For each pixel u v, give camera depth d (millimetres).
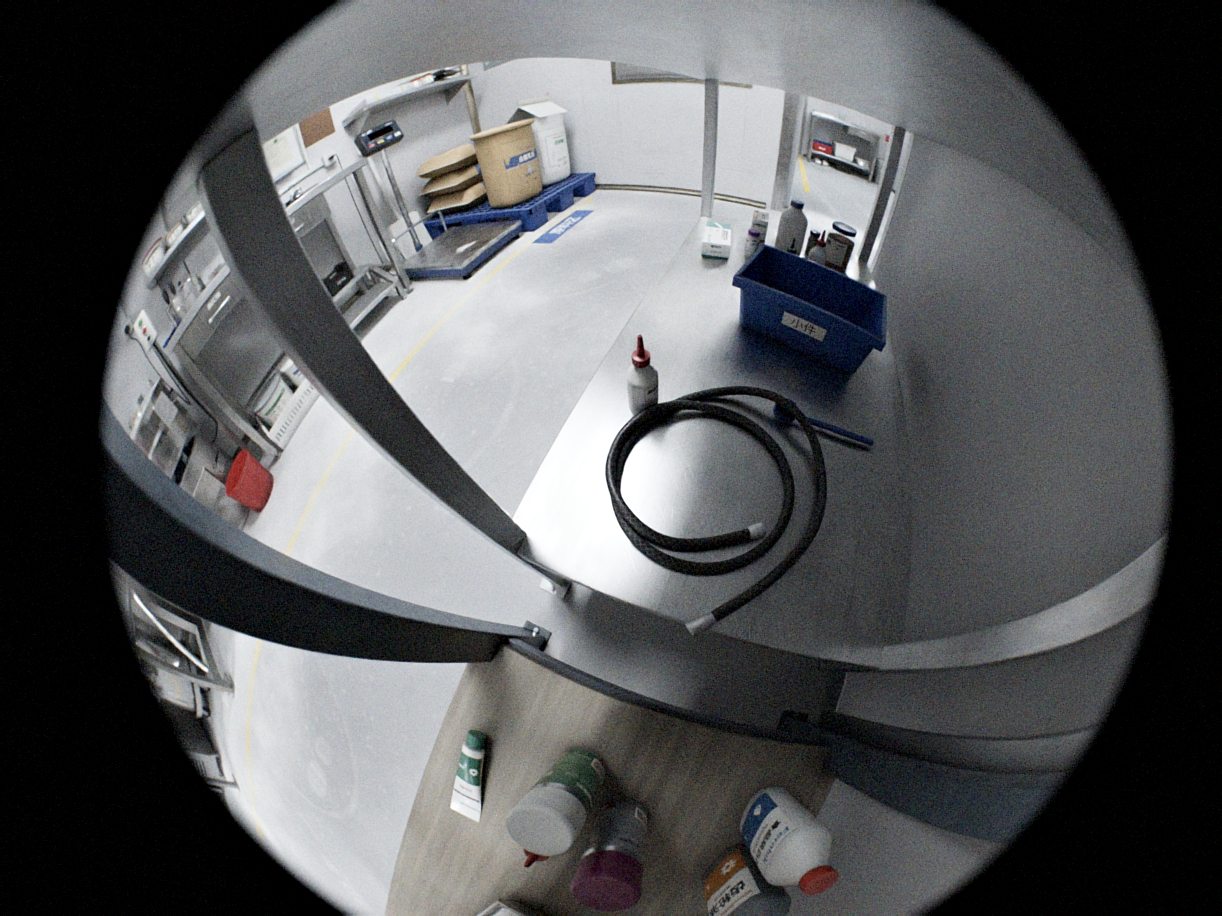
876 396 546
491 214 1519
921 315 542
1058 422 155
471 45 84
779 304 545
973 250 312
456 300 1262
